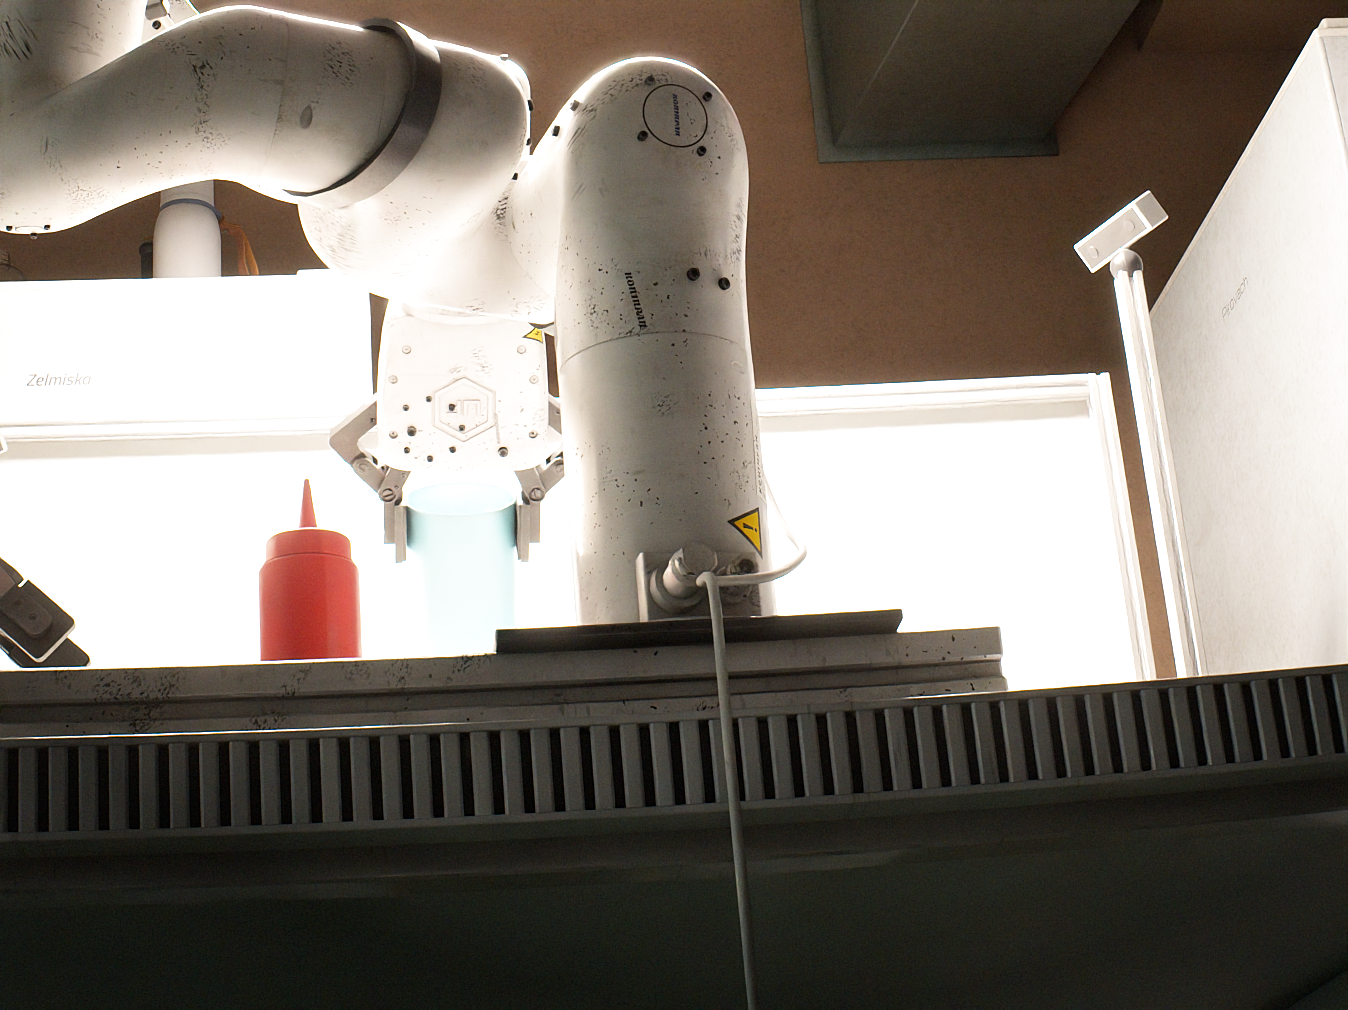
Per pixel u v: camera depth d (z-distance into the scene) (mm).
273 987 1492
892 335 3490
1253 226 2854
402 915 1347
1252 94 3735
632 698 1197
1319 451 2662
